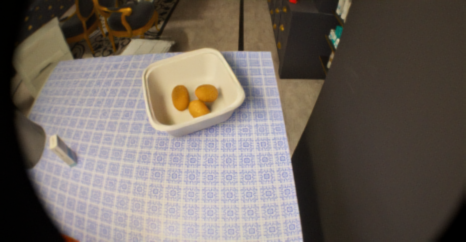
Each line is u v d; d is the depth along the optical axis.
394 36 0.372
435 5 0.242
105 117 0.726
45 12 2.650
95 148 0.627
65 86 0.811
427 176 0.251
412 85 0.321
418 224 0.235
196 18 2.992
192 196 0.571
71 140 0.625
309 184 0.876
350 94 0.578
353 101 0.559
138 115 0.752
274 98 0.856
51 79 0.833
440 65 0.247
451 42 0.217
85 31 2.121
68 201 0.457
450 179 0.196
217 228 0.510
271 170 0.651
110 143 0.653
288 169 0.655
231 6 3.290
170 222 0.504
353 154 0.535
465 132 0.184
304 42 1.913
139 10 2.168
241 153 0.687
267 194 0.594
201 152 0.678
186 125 0.606
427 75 0.280
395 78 0.375
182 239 0.473
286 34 1.914
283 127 0.765
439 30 0.242
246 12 3.170
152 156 0.646
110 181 0.556
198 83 0.882
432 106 0.265
